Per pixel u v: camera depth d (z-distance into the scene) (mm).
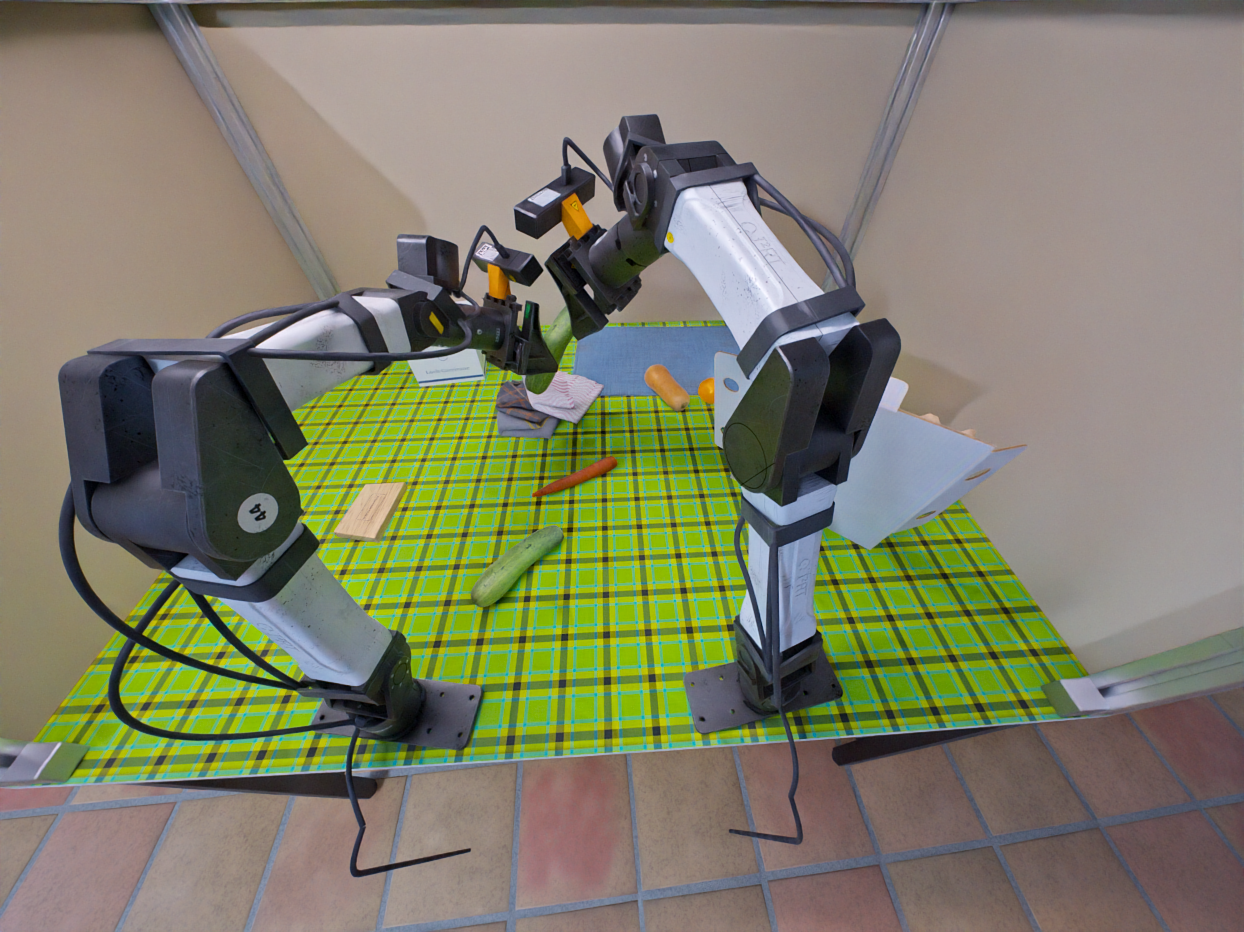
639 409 900
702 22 719
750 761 1121
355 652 383
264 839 1009
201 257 718
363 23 696
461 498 734
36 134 508
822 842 1009
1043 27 555
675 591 616
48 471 510
